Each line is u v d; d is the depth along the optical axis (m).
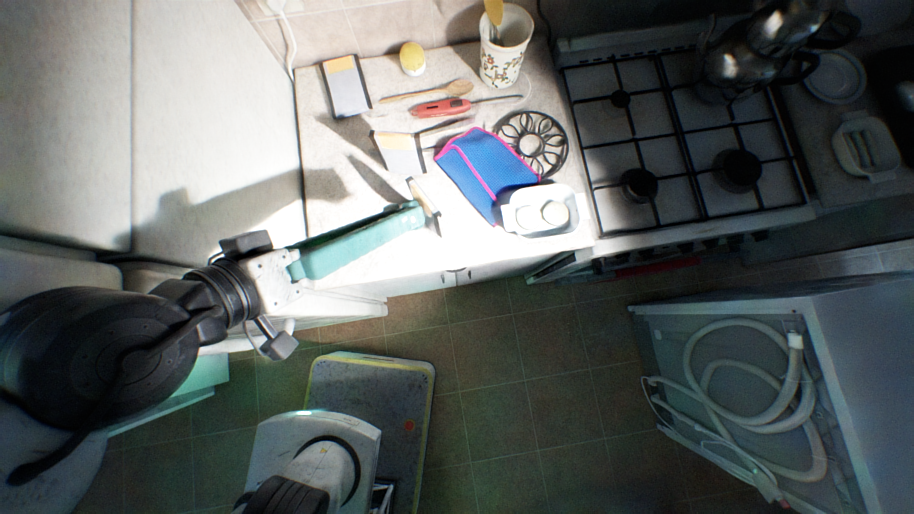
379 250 0.757
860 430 0.717
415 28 0.788
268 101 0.705
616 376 1.575
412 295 1.638
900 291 0.767
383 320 1.618
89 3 0.342
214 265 0.293
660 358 1.409
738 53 0.719
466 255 0.755
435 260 0.753
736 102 0.805
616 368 1.581
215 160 0.503
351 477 0.876
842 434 0.749
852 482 0.744
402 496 1.235
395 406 1.287
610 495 1.491
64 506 0.189
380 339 1.604
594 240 0.765
